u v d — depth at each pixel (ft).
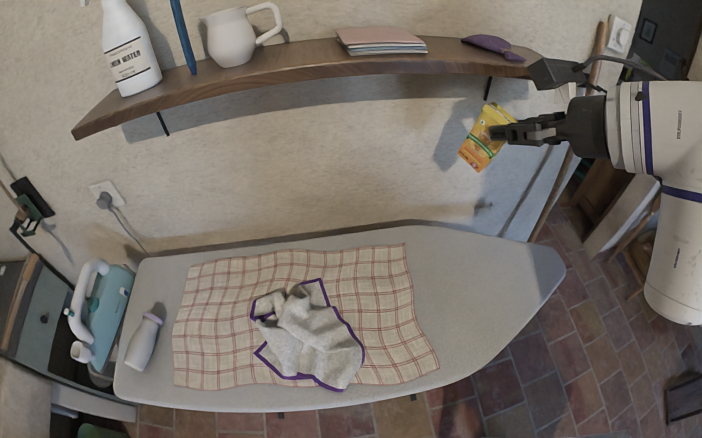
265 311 1.700
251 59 1.070
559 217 5.853
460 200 2.463
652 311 3.754
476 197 2.466
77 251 2.143
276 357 1.504
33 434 0.942
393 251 2.011
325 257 1.996
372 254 2.002
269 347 1.546
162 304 1.723
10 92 0.799
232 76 0.929
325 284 1.851
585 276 4.688
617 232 4.117
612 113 0.587
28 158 1.218
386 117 1.715
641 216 3.885
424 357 1.487
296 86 1.468
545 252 1.931
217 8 1.041
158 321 1.531
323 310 1.667
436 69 1.022
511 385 3.519
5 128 0.941
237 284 1.849
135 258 2.388
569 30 1.256
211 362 1.465
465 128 1.853
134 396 1.235
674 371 2.614
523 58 1.065
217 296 1.780
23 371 1.250
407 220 2.564
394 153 1.949
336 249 2.047
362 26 1.255
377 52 0.995
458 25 1.280
